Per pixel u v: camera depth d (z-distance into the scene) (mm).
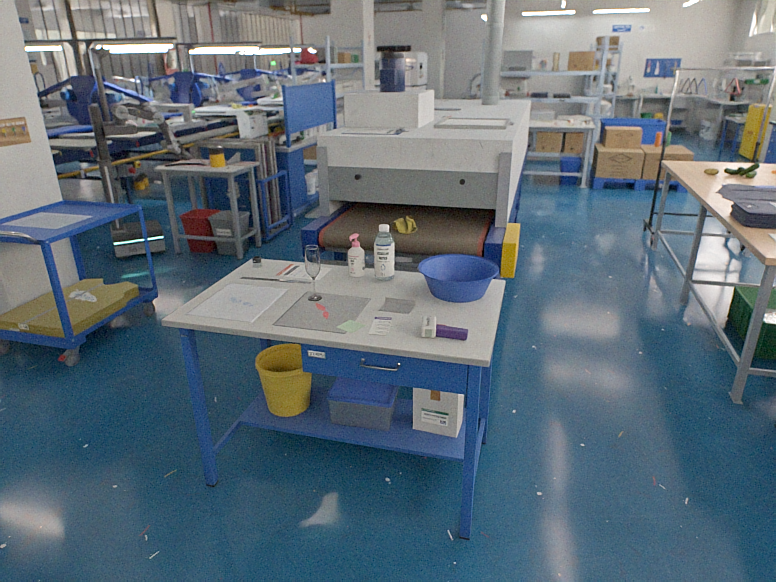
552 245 5337
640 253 5093
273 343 3552
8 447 2619
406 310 2064
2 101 3387
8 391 3066
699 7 12327
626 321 3791
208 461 2305
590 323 3769
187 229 5168
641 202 6864
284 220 5776
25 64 3513
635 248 5227
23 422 2800
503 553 2029
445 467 2458
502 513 2207
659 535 2097
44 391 3062
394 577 1940
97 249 5374
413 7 21822
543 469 2440
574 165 7690
